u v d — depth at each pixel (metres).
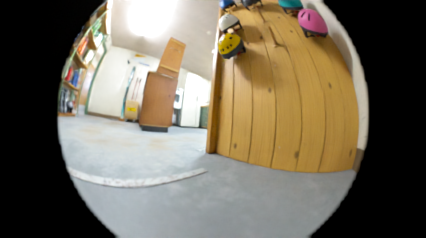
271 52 0.421
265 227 0.064
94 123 0.554
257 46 0.492
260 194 0.190
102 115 1.339
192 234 0.063
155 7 0.734
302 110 0.298
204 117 3.361
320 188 0.084
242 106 0.544
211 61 2.885
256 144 0.447
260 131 0.444
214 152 0.655
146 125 1.127
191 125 3.170
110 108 1.555
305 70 0.280
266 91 0.444
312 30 0.128
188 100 3.104
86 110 0.804
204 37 1.832
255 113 0.479
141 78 2.264
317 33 0.114
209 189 0.233
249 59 0.537
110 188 0.080
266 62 0.448
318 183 0.113
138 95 2.235
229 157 0.562
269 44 0.427
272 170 0.338
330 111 0.181
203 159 0.501
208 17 1.226
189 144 0.830
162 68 1.275
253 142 0.461
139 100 2.266
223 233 0.070
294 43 0.301
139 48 1.849
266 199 0.160
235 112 0.574
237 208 0.146
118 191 0.092
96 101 1.157
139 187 0.155
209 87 4.339
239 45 0.459
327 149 0.167
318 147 0.209
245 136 0.502
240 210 0.137
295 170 0.267
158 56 2.471
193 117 3.241
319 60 0.203
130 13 0.568
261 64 0.472
